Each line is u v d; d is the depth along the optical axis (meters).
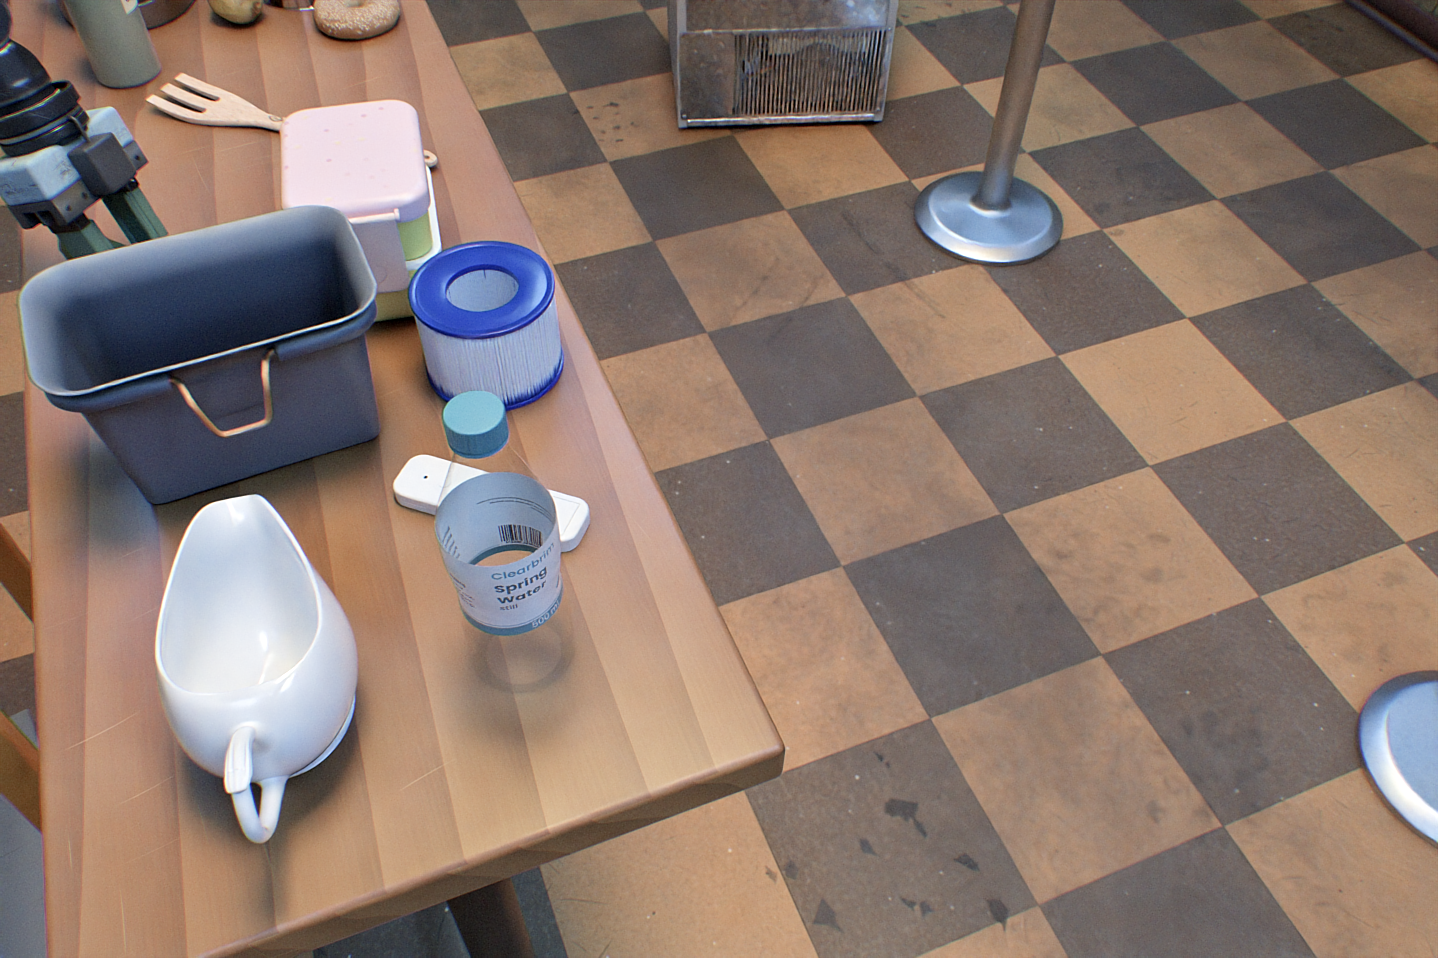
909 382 2.251
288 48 1.224
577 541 0.812
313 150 0.901
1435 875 1.644
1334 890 1.627
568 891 1.605
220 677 0.719
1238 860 1.652
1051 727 1.780
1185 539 2.018
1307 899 1.618
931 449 2.141
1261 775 1.737
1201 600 1.937
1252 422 2.200
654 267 2.455
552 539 0.651
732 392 2.225
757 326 2.344
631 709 0.734
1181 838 1.671
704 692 0.742
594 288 2.409
